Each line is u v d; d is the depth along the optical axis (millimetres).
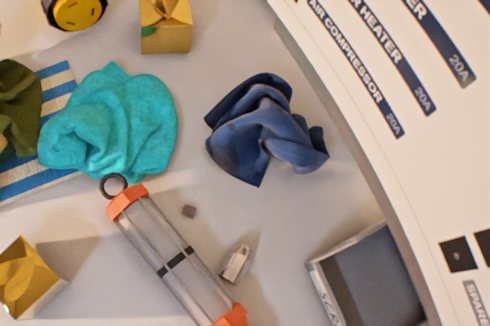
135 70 551
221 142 492
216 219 503
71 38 566
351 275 479
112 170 488
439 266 279
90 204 510
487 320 237
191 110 536
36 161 520
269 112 451
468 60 184
